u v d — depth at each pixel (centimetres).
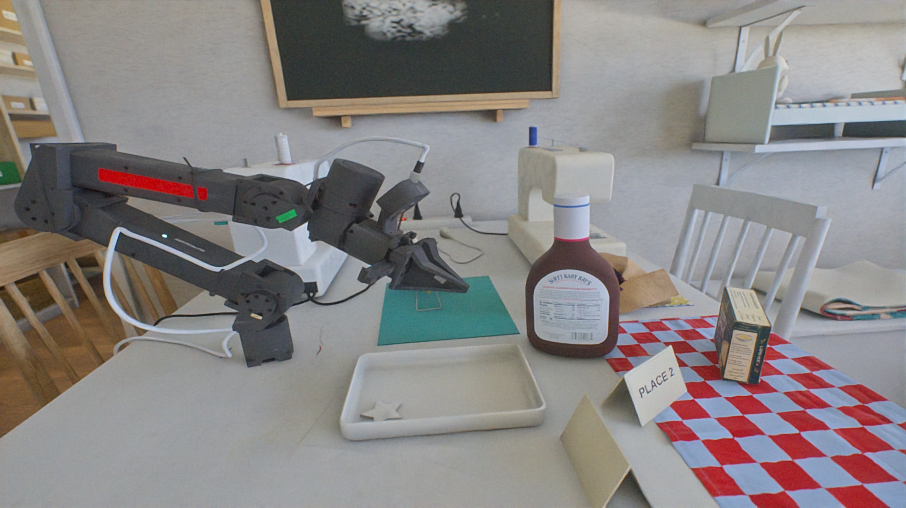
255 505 35.2
